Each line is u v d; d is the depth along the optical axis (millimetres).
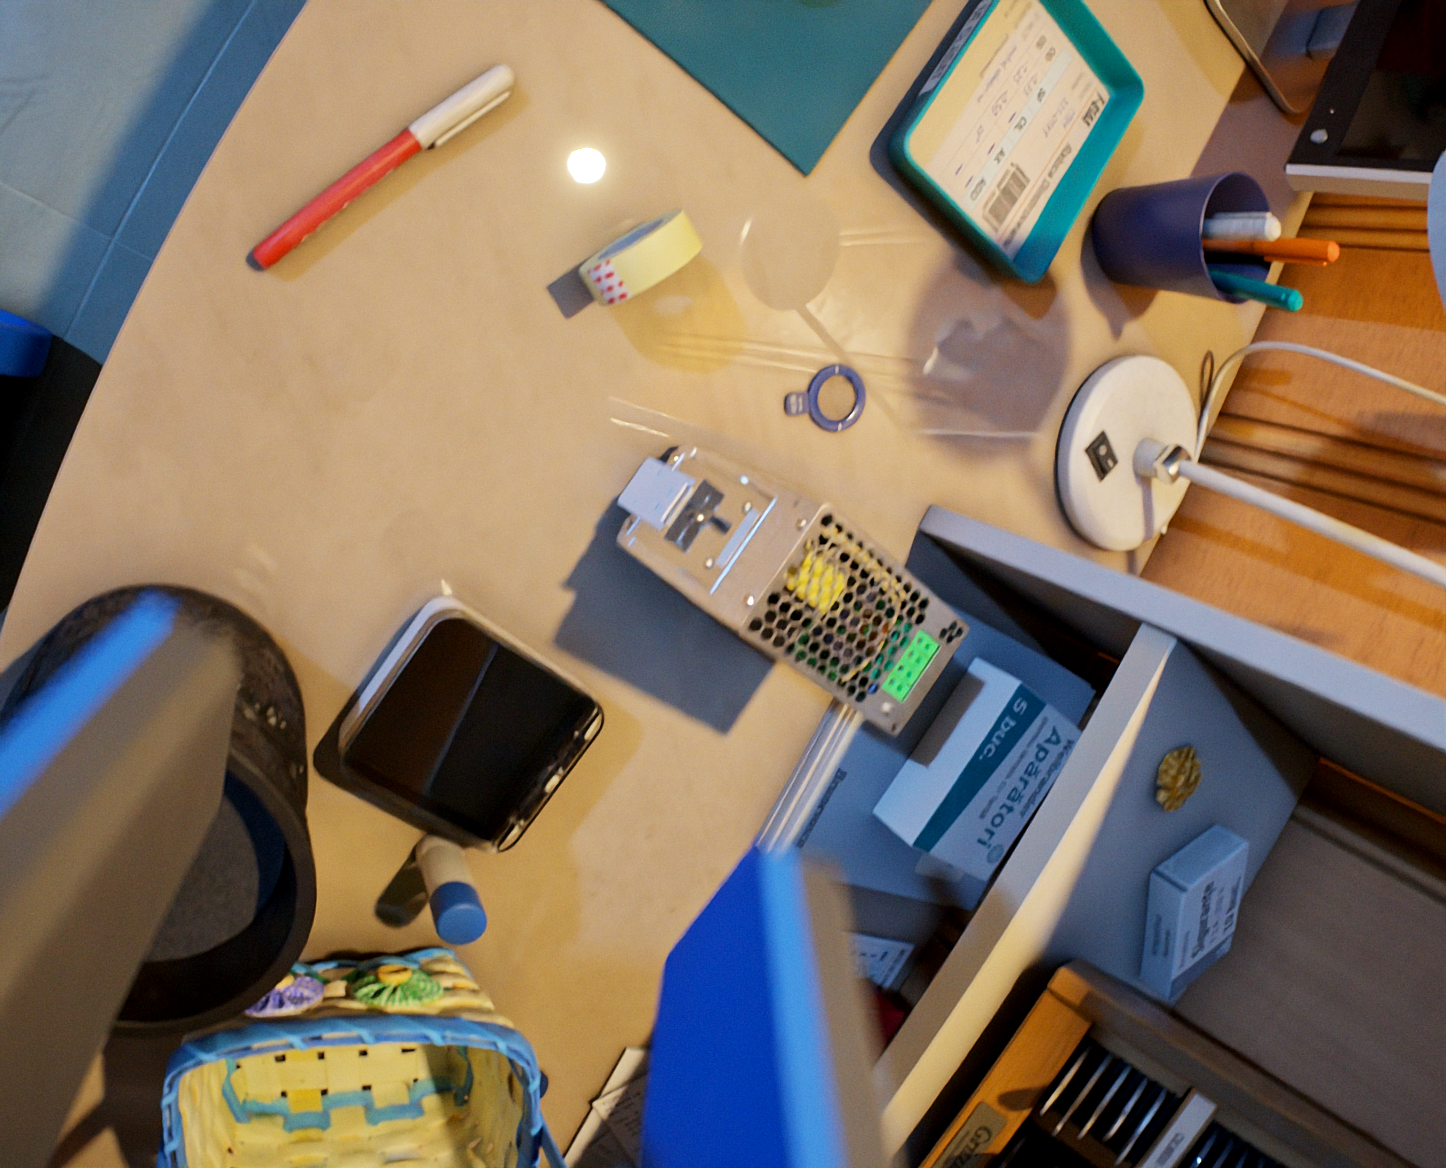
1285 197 634
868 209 477
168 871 59
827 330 489
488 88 363
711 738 534
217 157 331
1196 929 440
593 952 543
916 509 552
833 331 491
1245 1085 340
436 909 416
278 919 317
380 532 415
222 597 388
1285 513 511
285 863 328
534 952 524
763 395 484
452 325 402
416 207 377
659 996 80
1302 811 510
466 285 399
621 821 523
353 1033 363
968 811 553
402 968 421
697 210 436
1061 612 563
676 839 545
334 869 451
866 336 501
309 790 433
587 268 393
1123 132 506
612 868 530
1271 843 503
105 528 354
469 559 439
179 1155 337
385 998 395
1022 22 477
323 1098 466
